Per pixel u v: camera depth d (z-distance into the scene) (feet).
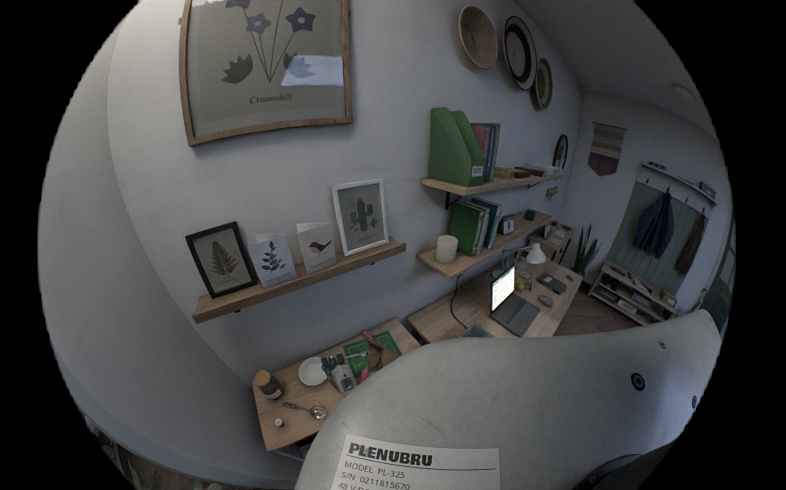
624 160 4.850
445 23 1.685
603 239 6.502
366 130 1.902
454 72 2.091
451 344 0.245
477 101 2.504
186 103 0.926
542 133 4.060
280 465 1.787
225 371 1.953
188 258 1.433
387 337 3.096
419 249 3.149
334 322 2.808
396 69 1.738
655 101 2.476
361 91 1.685
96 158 0.522
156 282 1.240
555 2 1.428
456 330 3.388
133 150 0.829
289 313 2.316
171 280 1.384
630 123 4.063
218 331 1.851
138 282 0.984
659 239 4.055
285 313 2.283
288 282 1.776
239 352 2.107
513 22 1.962
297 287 1.836
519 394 0.171
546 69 2.948
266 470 1.421
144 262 1.121
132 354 0.674
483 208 2.752
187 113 0.965
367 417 0.166
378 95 1.788
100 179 0.603
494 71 2.413
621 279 5.307
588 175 6.413
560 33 2.335
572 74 4.094
